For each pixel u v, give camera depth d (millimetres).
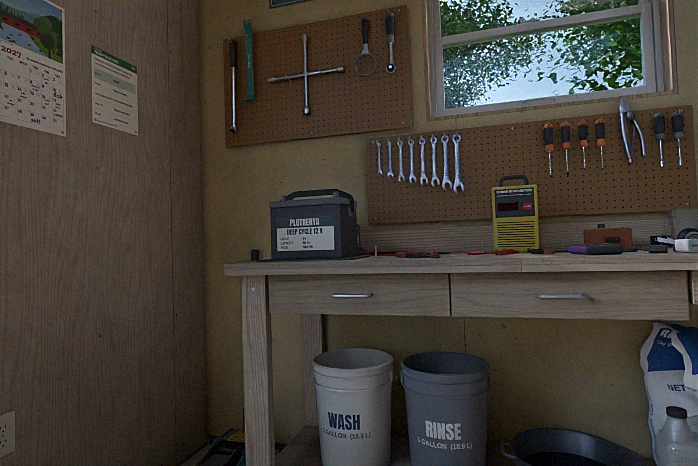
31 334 1315
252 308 1445
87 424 1485
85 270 1503
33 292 1326
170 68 1965
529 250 1469
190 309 2030
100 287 1558
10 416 1243
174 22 2005
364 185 1914
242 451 1735
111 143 1632
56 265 1401
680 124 1522
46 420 1348
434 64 1925
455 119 1807
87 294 1506
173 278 1927
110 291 1599
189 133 2076
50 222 1388
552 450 1554
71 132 1473
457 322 1787
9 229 1266
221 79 2137
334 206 1435
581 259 1118
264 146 2061
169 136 1940
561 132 1641
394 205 1849
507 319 1731
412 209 1826
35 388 1320
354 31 1917
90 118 1547
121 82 1688
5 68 1272
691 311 1552
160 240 1859
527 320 1709
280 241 1496
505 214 1551
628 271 1131
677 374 1394
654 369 1422
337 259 1400
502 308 1218
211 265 2131
